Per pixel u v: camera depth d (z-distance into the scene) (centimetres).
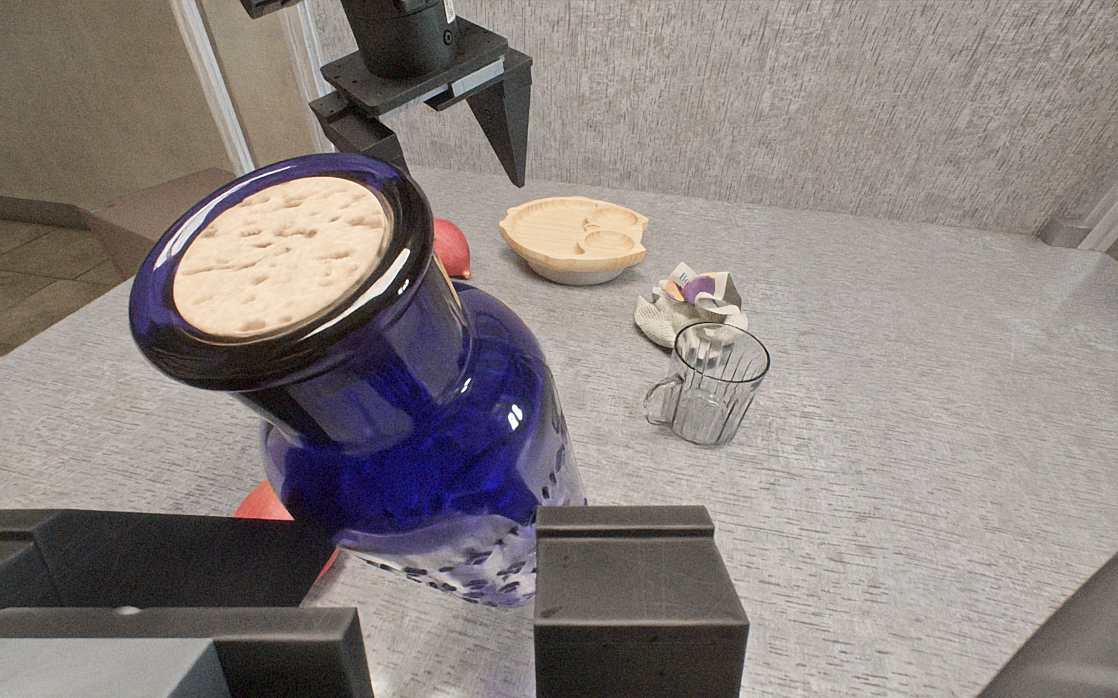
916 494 41.8
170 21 174.3
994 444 46.5
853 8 68.2
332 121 31.2
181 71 185.1
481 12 76.8
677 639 5.6
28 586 6.9
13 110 207.3
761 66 74.4
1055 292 68.3
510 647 31.6
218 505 38.5
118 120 202.3
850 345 57.3
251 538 11.8
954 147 76.4
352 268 8.1
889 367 54.5
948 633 33.3
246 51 156.2
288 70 157.8
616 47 76.4
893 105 74.4
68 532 7.5
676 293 61.0
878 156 79.2
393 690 29.6
